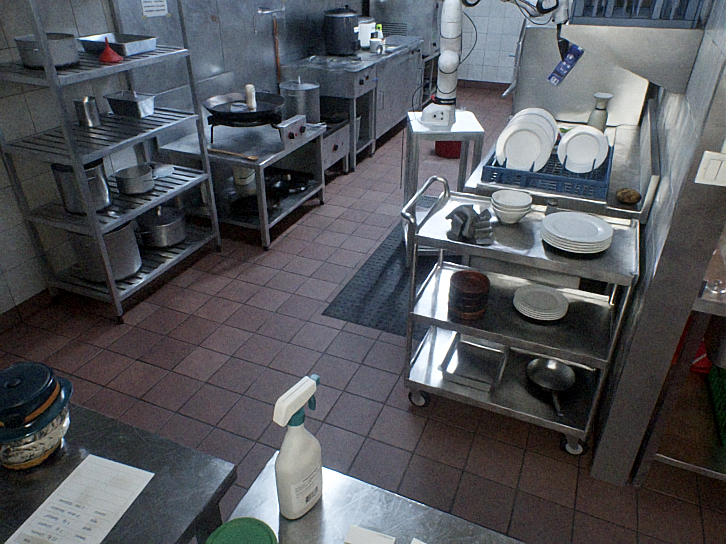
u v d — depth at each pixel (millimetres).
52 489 1009
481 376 2391
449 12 2838
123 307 3097
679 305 1680
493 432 2319
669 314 1705
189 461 1060
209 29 3846
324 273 3424
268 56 4567
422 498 2045
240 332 2904
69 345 2807
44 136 2783
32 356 2736
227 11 3983
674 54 1892
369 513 1021
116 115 3154
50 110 2872
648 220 2094
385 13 6022
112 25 3114
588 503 2035
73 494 998
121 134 2827
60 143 2719
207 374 2623
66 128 2411
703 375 2342
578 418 2190
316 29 5202
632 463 2025
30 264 2949
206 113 3945
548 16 3481
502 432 2320
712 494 2078
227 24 4011
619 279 1765
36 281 3003
